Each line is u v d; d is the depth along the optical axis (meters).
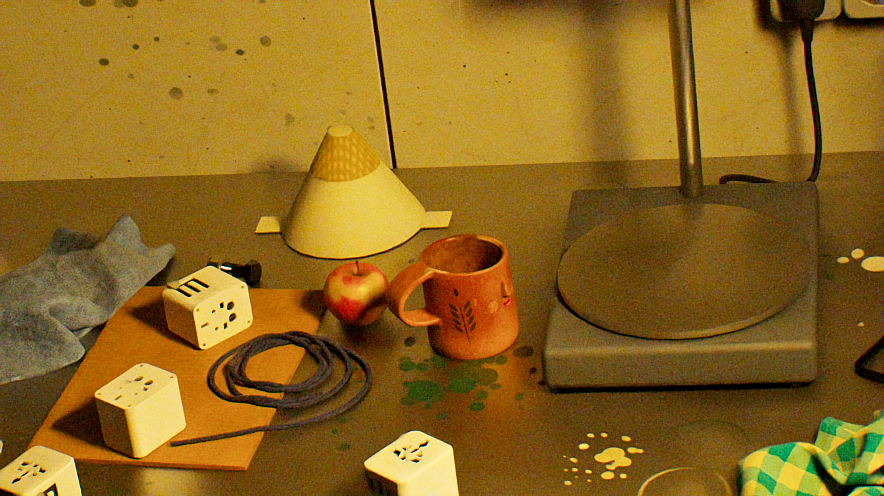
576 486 1.924
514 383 2.080
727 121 2.413
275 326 2.215
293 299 2.257
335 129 2.349
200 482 2.000
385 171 2.358
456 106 2.460
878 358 2.035
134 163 2.558
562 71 2.421
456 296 2.097
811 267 2.097
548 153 2.465
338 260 2.325
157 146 2.543
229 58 2.481
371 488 1.908
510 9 2.401
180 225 2.435
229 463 2.013
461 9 2.410
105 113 2.537
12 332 2.212
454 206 2.396
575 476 1.938
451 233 2.345
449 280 2.092
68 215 2.487
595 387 2.056
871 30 2.341
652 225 2.183
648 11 2.375
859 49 2.353
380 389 2.100
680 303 2.050
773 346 1.990
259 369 2.148
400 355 2.148
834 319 2.104
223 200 2.474
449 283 2.093
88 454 2.053
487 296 2.101
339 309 2.180
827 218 2.272
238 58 2.479
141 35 2.488
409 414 2.056
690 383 2.019
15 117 2.559
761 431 1.959
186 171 2.551
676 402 2.017
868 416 1.957
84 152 2.563
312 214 2.342
